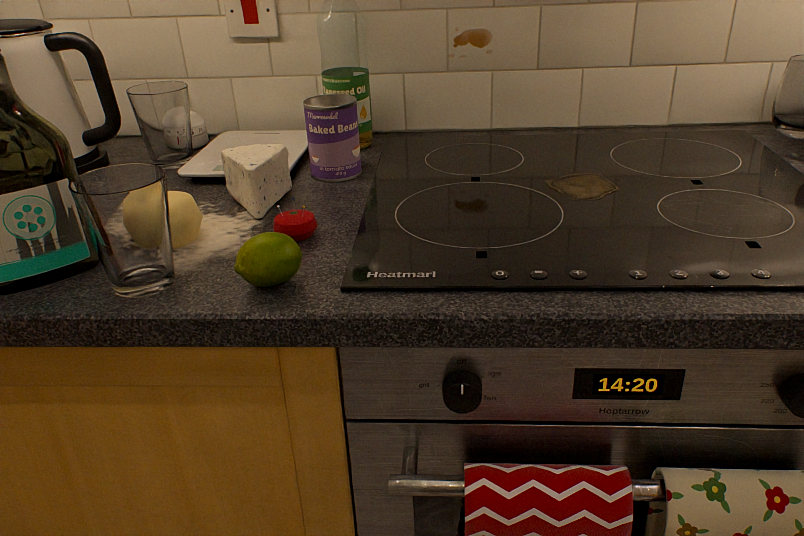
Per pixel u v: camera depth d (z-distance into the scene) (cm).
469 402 69.1
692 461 73.7
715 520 66.5
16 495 83.3
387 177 97.3
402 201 88.9
